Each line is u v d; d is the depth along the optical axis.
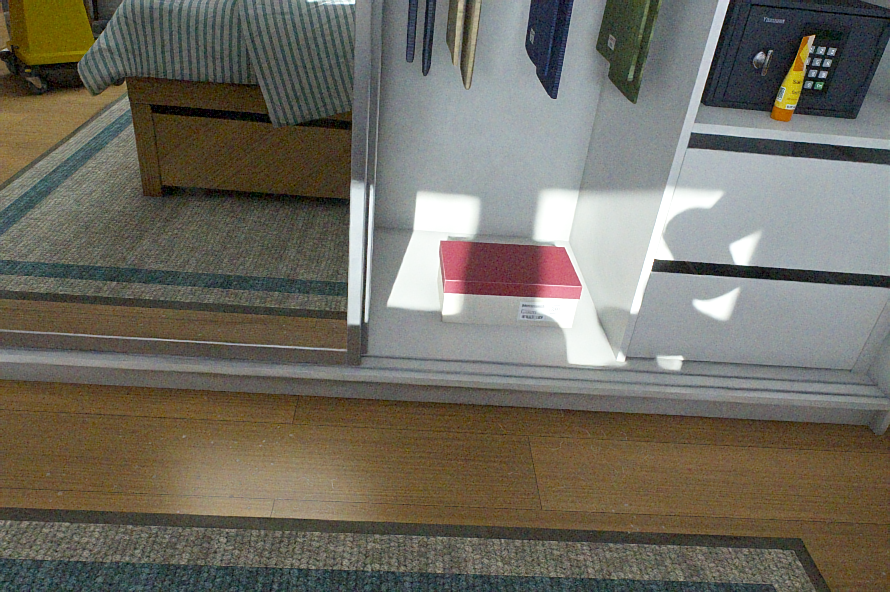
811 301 1.422
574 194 1.891
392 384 1.413
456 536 1.148
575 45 1.681
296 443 1.302
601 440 1.392
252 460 1.255
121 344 1.318
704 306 1.420
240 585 1.032
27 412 1.303
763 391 1.440
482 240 1.917
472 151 1.816
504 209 1.909
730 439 1.432
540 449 1.352
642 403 1.462
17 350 1.320
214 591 1.020
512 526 1.183
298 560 1.079
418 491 1.230
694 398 1.419
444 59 1.689
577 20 1.651
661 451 1.381
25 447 1.229
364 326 1.358
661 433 1.428
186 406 1.359
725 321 1.442
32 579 1.008
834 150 1.588
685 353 1.484
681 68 1.232
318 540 1.115
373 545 1.117
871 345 1.491
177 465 1.228
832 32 1.249
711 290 1.400
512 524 1.187
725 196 1.290
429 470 1.276
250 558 1.074
